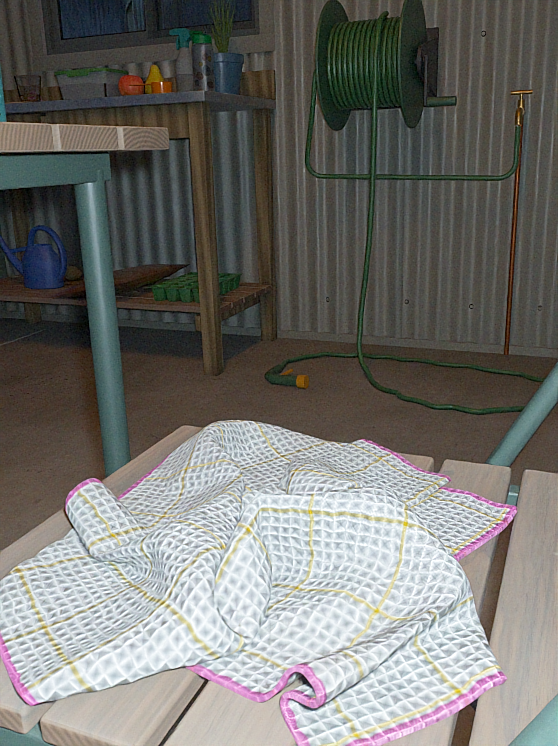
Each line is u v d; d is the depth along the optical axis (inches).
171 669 13.70
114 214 118.04
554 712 7.29
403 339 104.51
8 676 13.65
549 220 93.32
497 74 90.59
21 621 15.03
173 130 86.41
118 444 32.18
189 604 13.72
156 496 20.45
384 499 15.41
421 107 90.22
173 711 12.96
